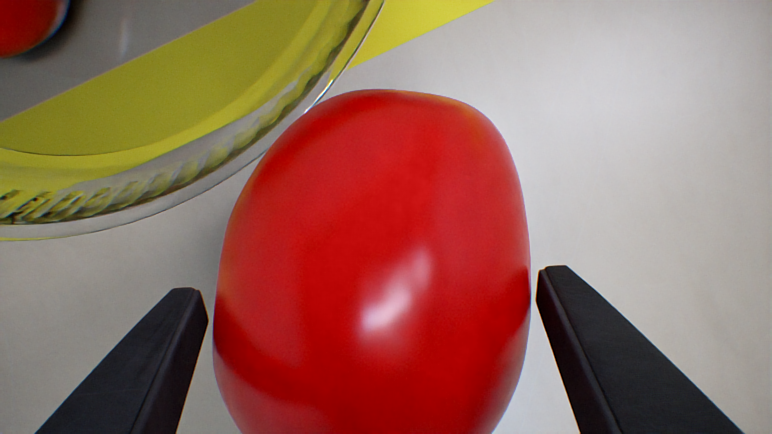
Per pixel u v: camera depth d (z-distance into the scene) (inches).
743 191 9.37
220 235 9.45
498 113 9.21
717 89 9.17
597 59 9.11
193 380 9.76
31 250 9.48
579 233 9.45
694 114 9.21
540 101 9.19
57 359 9.71
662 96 9.18
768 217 9.42
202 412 9.83
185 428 9.87
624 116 9.22
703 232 9.45
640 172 9.33
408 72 9.13
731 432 2.89
